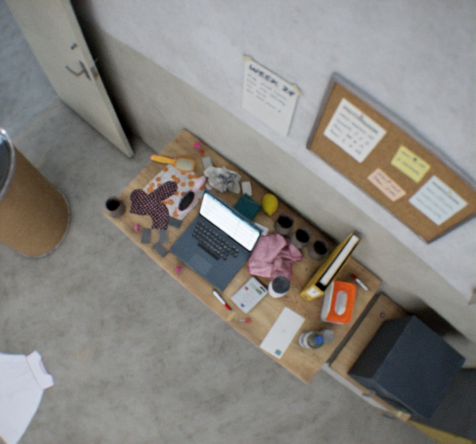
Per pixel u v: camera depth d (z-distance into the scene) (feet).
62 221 8.207
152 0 3.992
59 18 4.846
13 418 6.936
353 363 5.854
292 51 3.275
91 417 7.166
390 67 2.631
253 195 6.287
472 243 3.470
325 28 2.769
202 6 3.542
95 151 9.198
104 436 7.038
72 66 6.382
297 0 2.703
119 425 7.152
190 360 7.710
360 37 2.599
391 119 3.013
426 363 4.739
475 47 1.919
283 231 5.867
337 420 7.324
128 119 8.664
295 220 6.171
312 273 5.904
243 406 7.417
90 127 9.421
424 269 4.628
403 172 3.466
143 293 8.135
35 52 7.559
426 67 2.371
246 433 7.216
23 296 7.965
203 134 6.316
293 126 4.300
